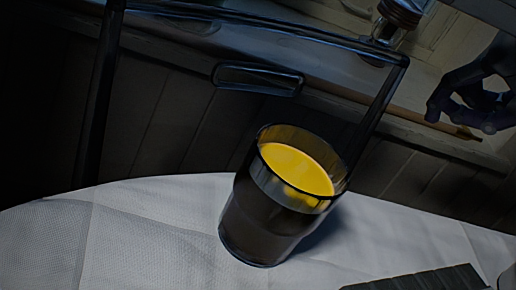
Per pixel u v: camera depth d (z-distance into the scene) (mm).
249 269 454
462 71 609
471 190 1314
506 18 405
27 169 1115
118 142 1094
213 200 496
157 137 1097
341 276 497
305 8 1343
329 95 1069
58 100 1011
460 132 1186
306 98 1035
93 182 1160
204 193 497
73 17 873
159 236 436
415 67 1427
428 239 605
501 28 416
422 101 1268
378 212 600
